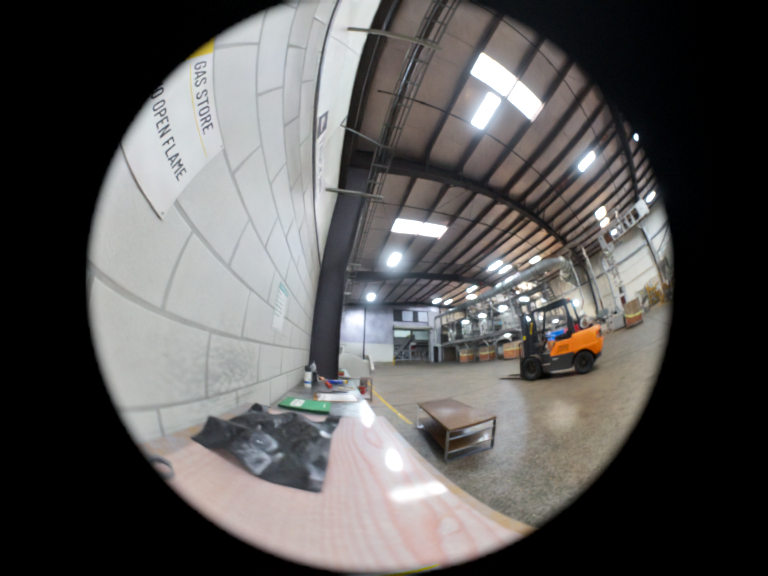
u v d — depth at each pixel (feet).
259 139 1.272
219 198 1.024
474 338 53.006
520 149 13.925
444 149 16.036
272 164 1.823
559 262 24.627
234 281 1.552
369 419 1.688
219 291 1.269
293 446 0.804
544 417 3.887
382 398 13.319
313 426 1.102
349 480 0.556
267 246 2.360
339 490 0.449
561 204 20.515
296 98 1.521
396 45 5.012
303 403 2.694
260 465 0.453
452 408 5.967
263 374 2.299
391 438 1.186
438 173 18.149
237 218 1.415
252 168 1.393
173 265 0.630
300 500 0.299
